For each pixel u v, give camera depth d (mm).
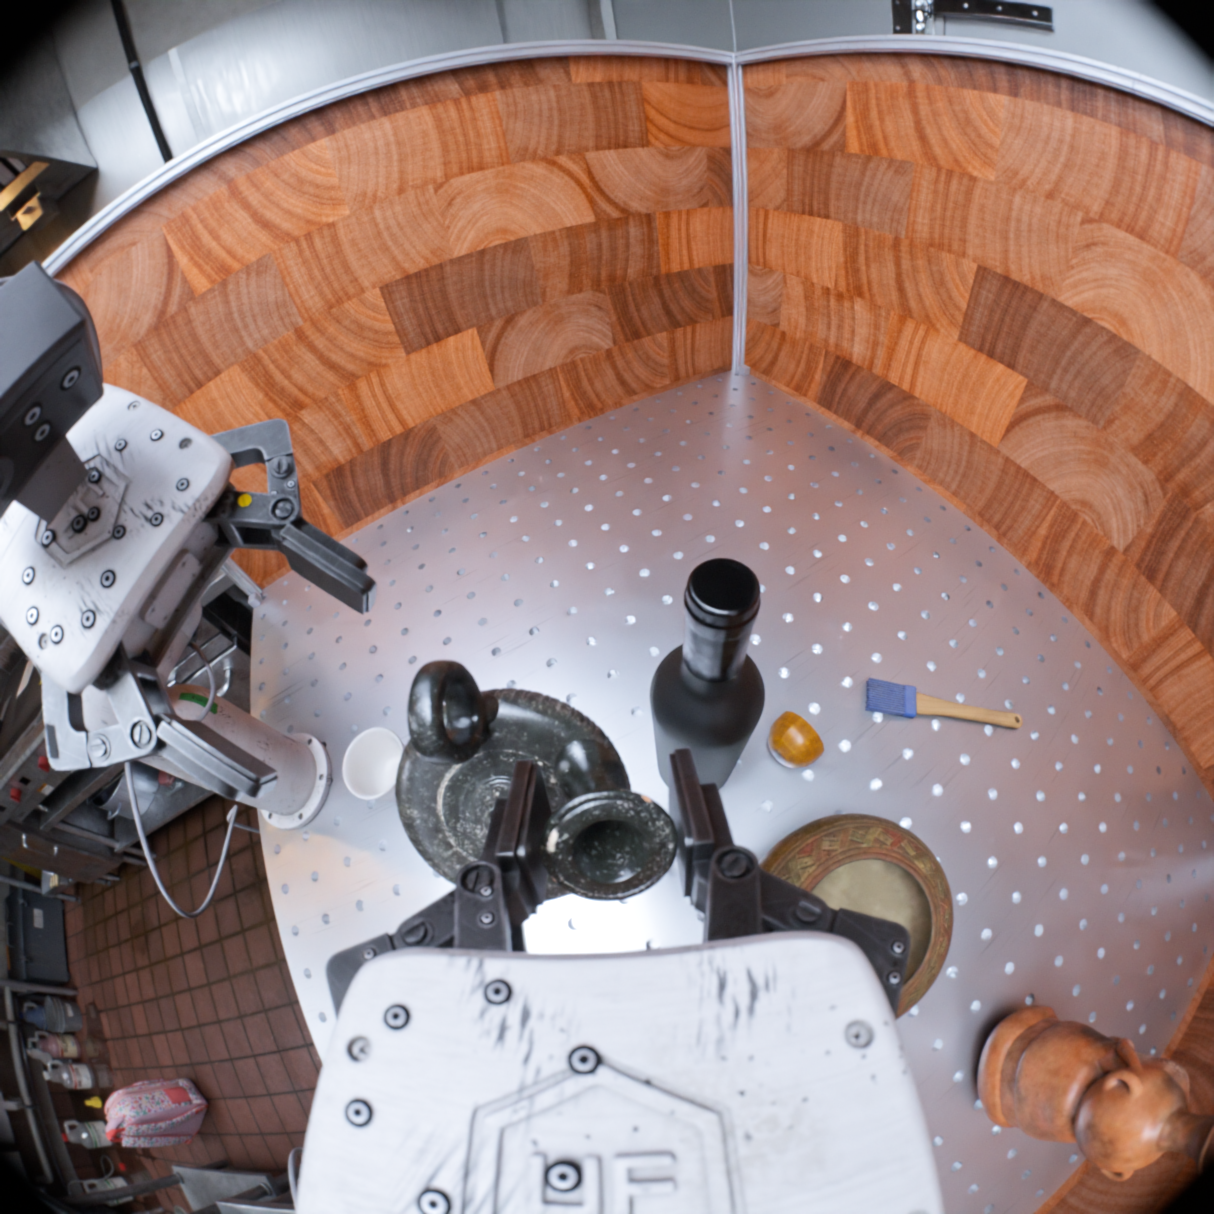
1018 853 280
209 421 422
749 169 486
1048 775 312
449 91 276
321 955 312
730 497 604
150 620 101
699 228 569
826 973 53
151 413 94
